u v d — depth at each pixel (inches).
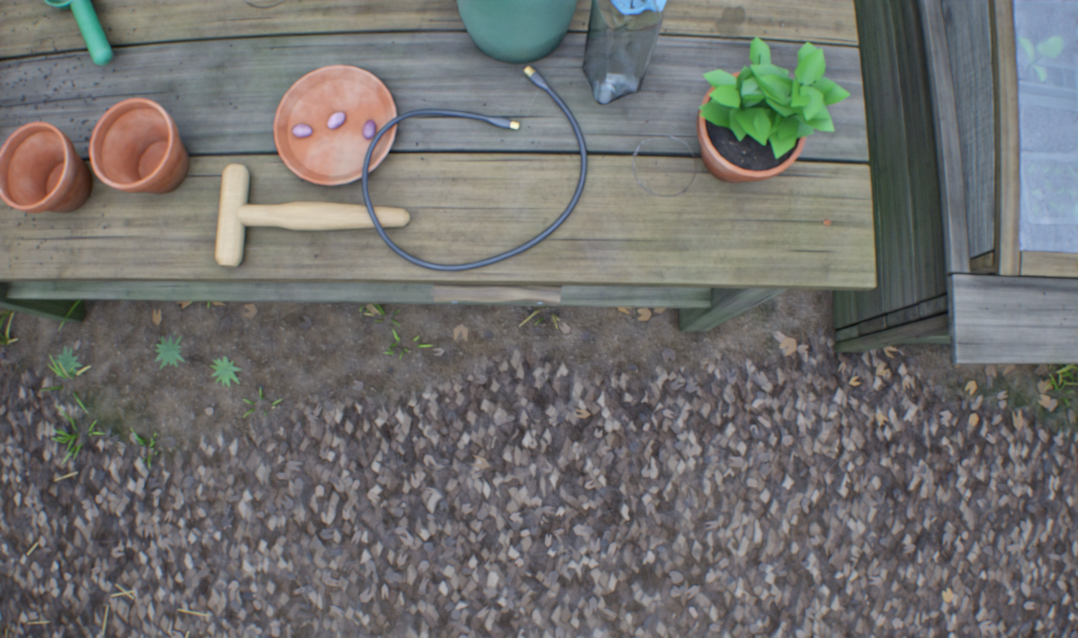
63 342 71.72
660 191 38.51
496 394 71.10
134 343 71.70
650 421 70.82
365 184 37.35
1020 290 48.15
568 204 38.45
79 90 39.28
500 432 70.73
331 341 71.64
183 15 39.68
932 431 70.60
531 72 38.79
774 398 71.04
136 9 39.76
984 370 71.22
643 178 38.58
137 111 36.04
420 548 69.66
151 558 69.46
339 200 38.51
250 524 69.88
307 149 38.37
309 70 39.27
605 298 58.90
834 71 39.22
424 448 70.60
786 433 70.69
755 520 69.85
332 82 38.74
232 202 37.29
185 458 70.51
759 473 70.31
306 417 70.93
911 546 69.38
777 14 39.57
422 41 39.41
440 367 71.37
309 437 70.73
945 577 69.12
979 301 48.08
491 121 38.53
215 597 69.13
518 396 71.07
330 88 38.71
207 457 70.53
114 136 36.19
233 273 38.15
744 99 32.93
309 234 38.34
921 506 69.85
